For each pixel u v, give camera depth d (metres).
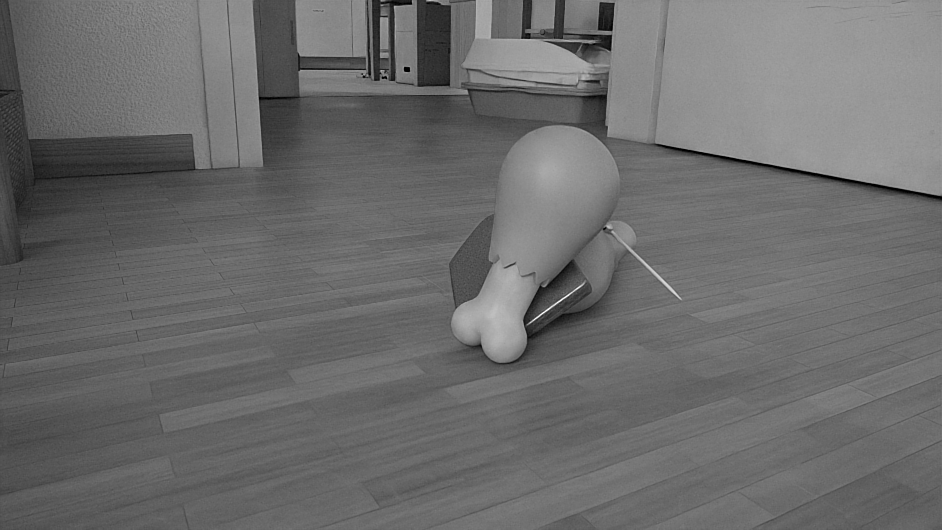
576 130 0.452
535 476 0.348
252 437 0.376
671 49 1.505
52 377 0.436
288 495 0.328
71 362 0.457
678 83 1.498
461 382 0.443
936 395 0.442
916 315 0.580
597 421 0.401
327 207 0.913
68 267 0.647
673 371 0.466
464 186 1.075
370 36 4.267
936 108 1.042
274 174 1.134
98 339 0.493
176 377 0.440
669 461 0.363
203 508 0.317
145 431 0.379
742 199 1.031
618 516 0.319
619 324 0.545
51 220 0.812
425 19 3.713
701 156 1.458
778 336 0.529
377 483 0.339
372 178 1.121
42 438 0.370
